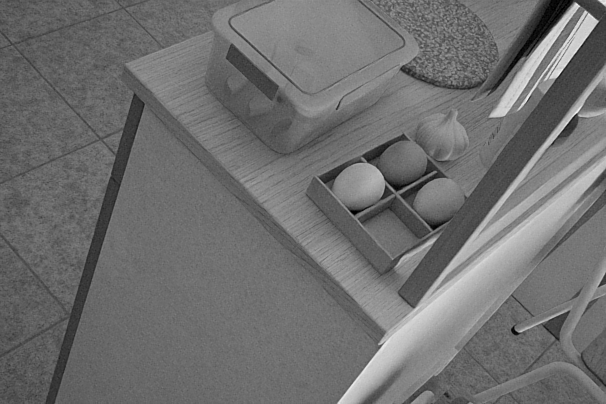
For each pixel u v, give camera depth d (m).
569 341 1.525
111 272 1.095
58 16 2.261
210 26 2.436
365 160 0.884
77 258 1.838
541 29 0.690
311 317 0.870
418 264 0.789
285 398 0.955
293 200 0.849
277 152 0.882
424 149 0.940
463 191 0.898
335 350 0.866
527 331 2.132
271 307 0.907
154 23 2.367
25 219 1.854
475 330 1.824
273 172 0.863
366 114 0.963
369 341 0.827
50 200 1.905
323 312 0.855
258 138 0.885
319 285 0.843
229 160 0.853
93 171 1.992
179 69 0.908
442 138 0.932
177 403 1.116
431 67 1.038
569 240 2.378
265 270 0.889
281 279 0.878
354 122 0.948
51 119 2.044
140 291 1.067
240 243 0.899
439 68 1.042
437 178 0.913
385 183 0.874
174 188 0.936
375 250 0.820
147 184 0.967
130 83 0.893
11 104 2.032
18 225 1.840
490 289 1.448
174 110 0.870
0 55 2.113
